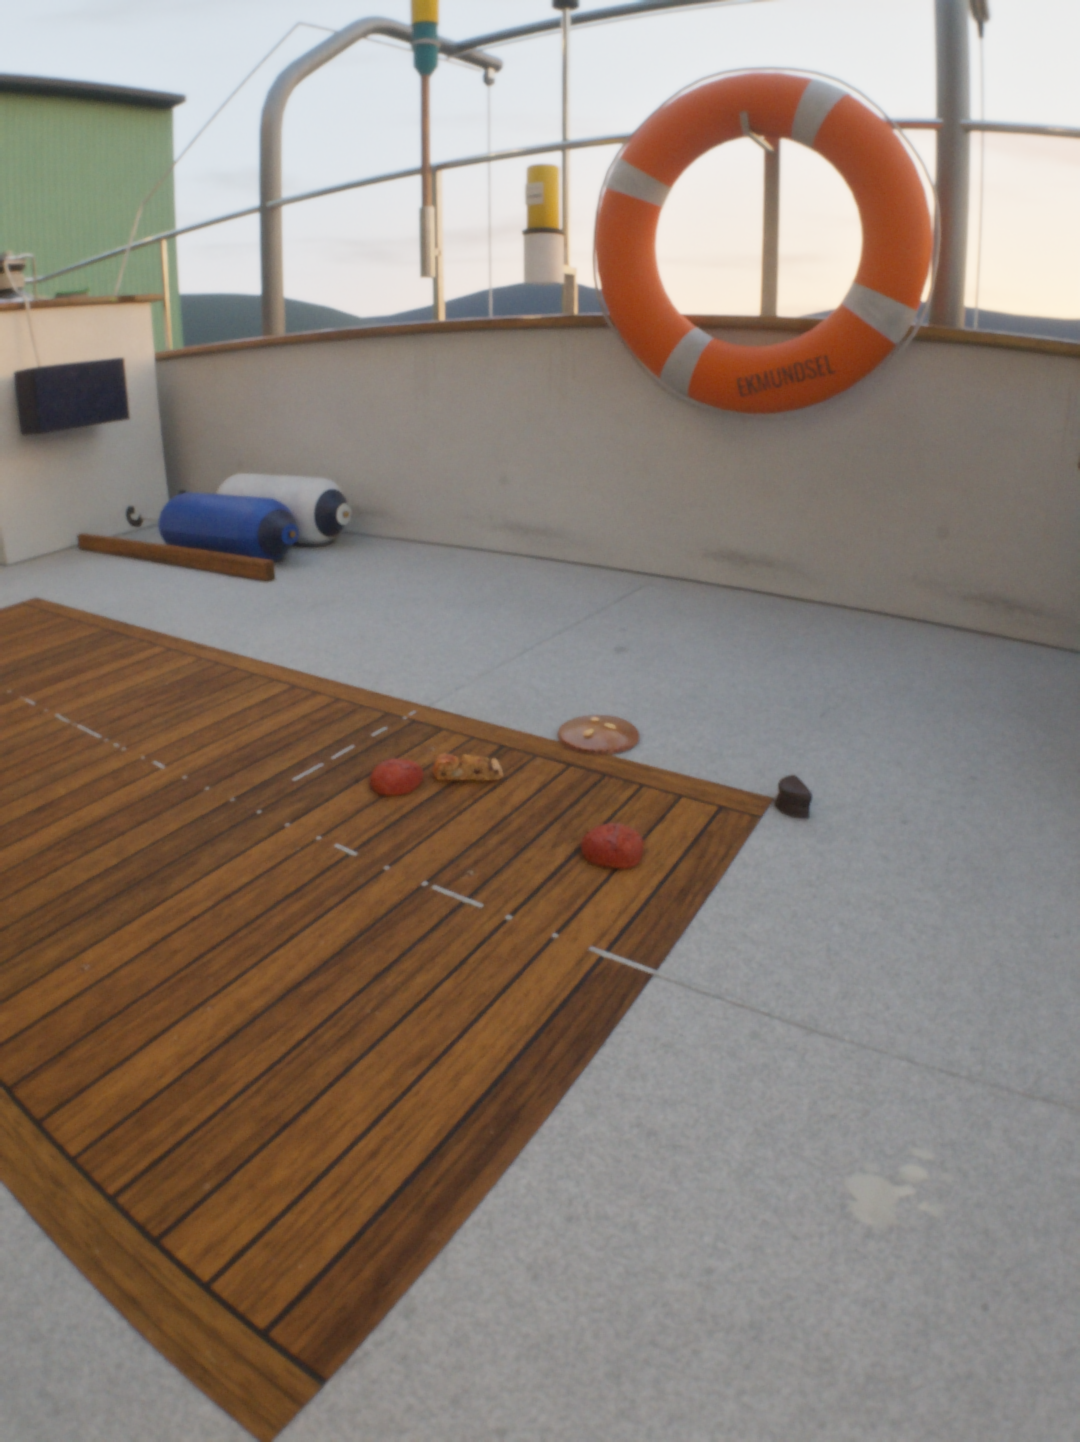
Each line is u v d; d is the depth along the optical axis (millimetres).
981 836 897
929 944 728
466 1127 554
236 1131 538
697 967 717
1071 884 798
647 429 1842
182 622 1662
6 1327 364
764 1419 348
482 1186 507
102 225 6873
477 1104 576
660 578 1944
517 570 2004
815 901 801
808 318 1534
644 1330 408
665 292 1606
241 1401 351
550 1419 356
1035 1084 557
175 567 2121
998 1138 515
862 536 1669
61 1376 344
